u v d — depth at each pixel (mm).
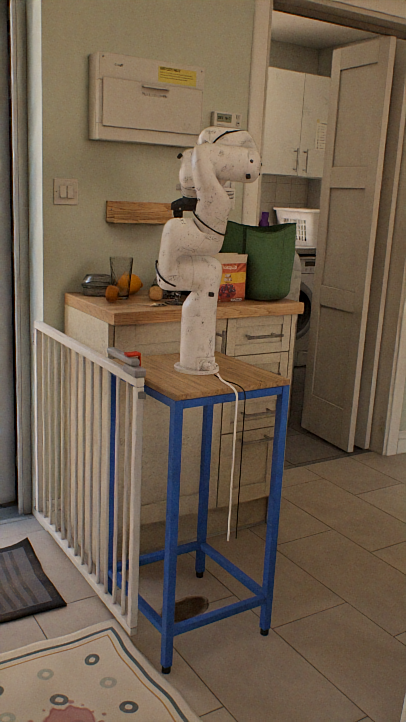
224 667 1889
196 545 2278
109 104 2258
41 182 2305
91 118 2305
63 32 2225
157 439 2308
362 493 3056
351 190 3369
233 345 2376
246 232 2409
